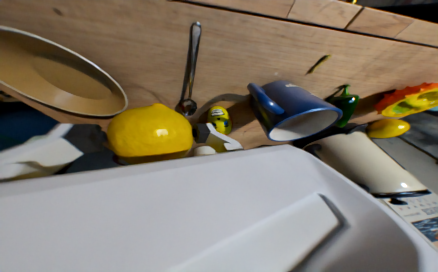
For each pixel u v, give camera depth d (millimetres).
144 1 89
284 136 176
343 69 159
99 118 200
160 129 68
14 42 94
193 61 127
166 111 78
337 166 285
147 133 65
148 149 68
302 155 75
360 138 281
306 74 161
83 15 92
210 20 102
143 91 160
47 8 87
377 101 233
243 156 61
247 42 120
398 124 272
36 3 85
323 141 314
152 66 132
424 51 147
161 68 135
